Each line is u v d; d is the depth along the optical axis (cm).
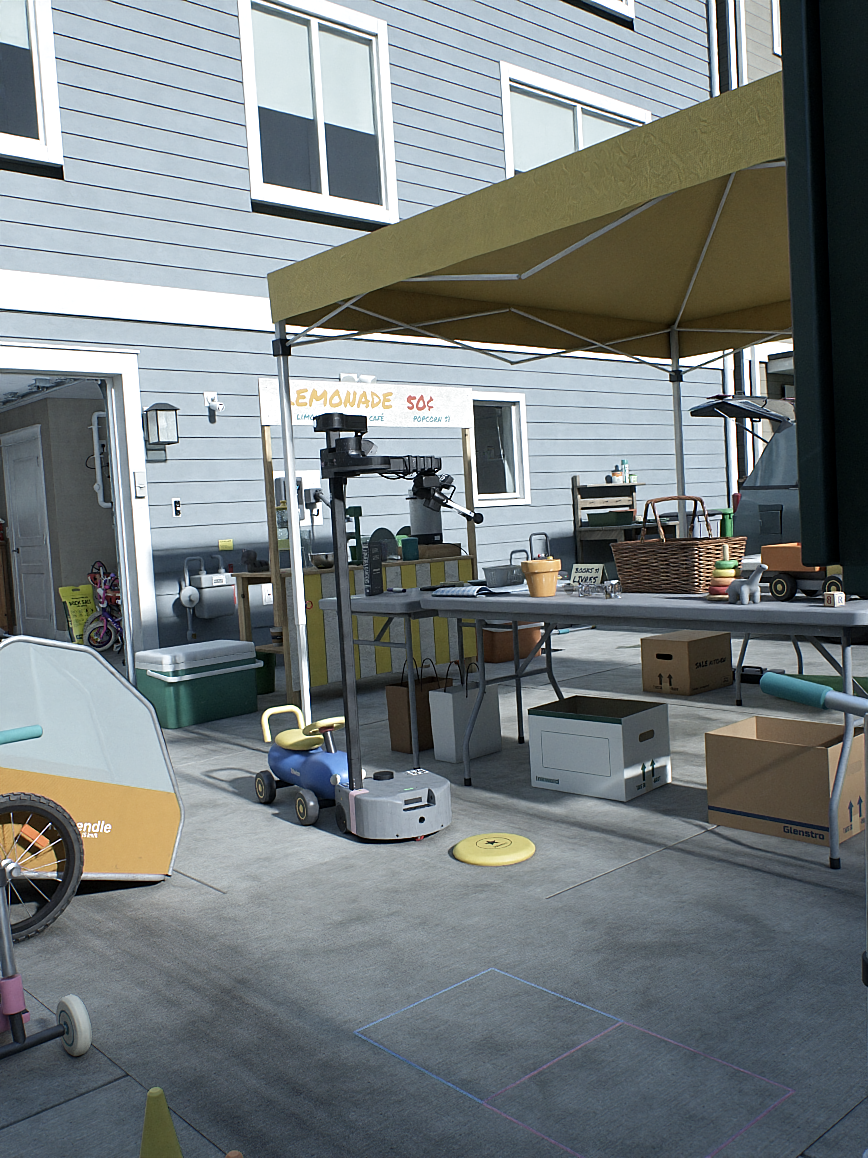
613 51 1039.5
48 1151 180.8
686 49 1120.4
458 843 328.1
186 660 565.4
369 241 394.2
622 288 555.7
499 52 934.9
